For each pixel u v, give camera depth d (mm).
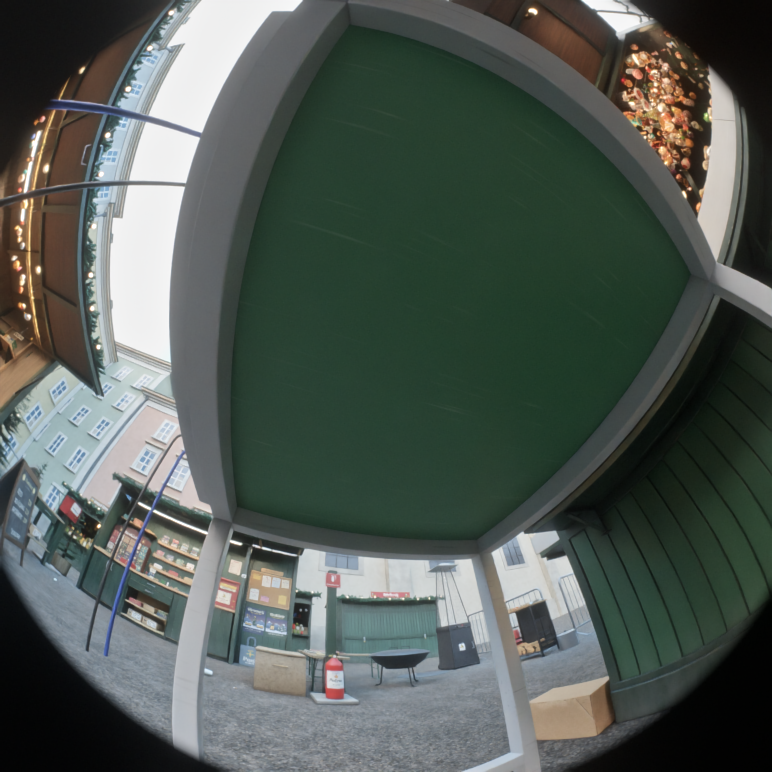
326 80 137
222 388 268
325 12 67
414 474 409
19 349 881
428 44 116
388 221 219
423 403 332
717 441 347
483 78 138
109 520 2277
